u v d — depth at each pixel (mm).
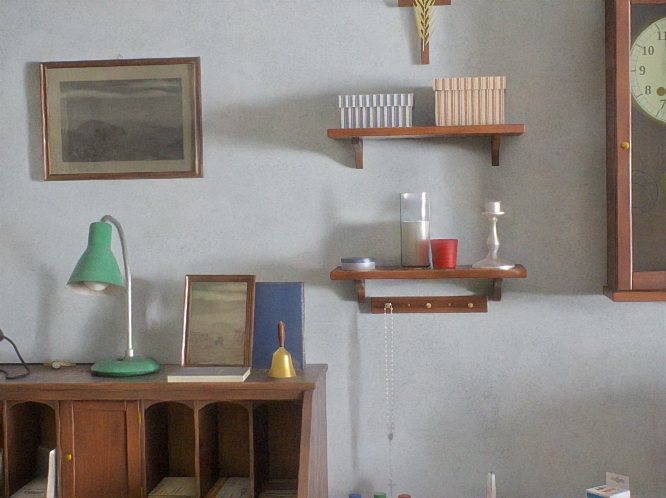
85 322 2633
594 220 2507
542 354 2532
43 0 2606
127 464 2416
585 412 2529
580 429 2532
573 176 2507
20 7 2612
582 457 2535
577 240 2513
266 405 2563
